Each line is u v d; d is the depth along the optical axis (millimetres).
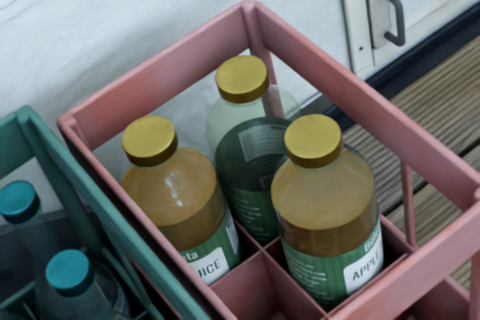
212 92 947
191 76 796
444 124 1055
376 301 595
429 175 686
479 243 644
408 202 753
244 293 868
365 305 589
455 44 1132
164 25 853
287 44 769
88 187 647
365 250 771
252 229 866
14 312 837
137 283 771
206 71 804
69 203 786
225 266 832
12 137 717
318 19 979
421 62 1123
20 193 696
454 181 657
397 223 984
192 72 794
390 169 1030
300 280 810
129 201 670
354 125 1078
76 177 664
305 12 960
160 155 726
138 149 729
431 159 668
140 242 608
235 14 784
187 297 575
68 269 644
